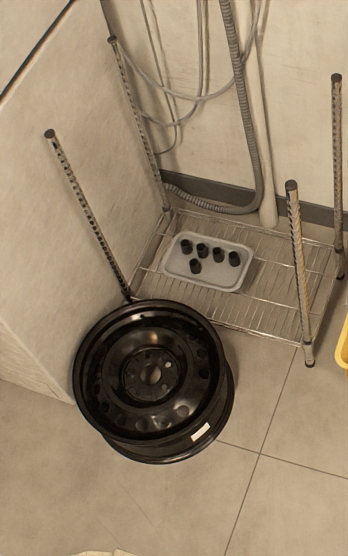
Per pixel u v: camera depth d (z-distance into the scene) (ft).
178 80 6.712
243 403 7.105
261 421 7.015
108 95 6.166
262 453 6.859
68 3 5.249
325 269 7.832
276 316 7.564
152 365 7.302
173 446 6.634
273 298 7.666
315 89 6.327
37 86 5.079
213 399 6.499
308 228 8.087
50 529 6.464
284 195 7.869
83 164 6.075
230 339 7.440
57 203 5.821
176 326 7.277
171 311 7.035
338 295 7.678
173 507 6.597
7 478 6.699
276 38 5.918
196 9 5.856
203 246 7.279
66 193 5.922
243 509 6.594
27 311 5.752
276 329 7.492
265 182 7.375
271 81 6.391
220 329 7.496
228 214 8.188
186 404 6.497
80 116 5.808
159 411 6.419
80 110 5.781
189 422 6.526
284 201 7.895
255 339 7.439
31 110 5.094
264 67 6.259
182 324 6.927
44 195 5.592
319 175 7.389
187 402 6.504
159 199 7.856
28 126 5.115
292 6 5.567
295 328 7.497
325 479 6.734
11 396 7.125
